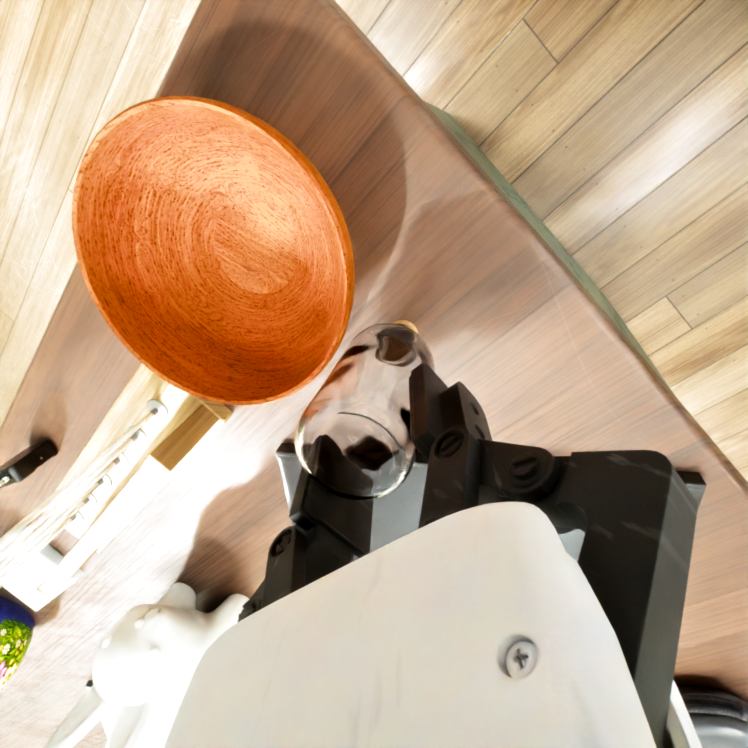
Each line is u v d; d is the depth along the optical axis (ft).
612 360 0.673
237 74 0.607
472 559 0.239
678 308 3.346
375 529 0.929
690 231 3.087
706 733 0.892
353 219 0.666
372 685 0.218
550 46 2.789
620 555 0.235
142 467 0.756
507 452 0.340
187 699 0.335
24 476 1.032
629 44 2.691
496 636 0.198
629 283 3.347
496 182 2.025
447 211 0.628
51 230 4.382
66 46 3.498
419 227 0.648
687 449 0.712
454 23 2.850
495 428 0.781
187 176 0.631
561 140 3.017
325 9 0.548
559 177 3.126
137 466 1.012
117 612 1.477
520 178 3.189
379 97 0.580
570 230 3.273
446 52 2.935
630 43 2.687
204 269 0.725
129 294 0.677
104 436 0.989
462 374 0.746
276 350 0.713
